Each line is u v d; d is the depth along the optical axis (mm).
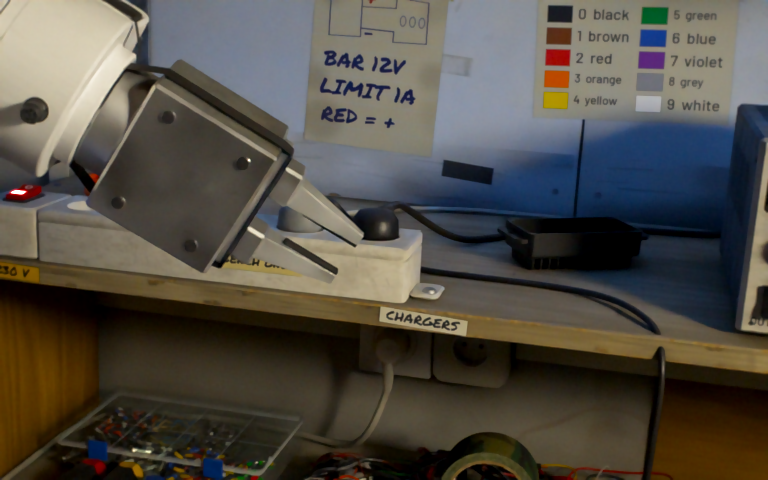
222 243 516
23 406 1195
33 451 1226
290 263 544
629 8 1107
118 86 499
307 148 1228
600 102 1136
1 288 1128
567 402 1232
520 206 1184
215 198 507
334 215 535
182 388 1351
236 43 1219
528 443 1255
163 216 511
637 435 1221
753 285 799
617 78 1127
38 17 478
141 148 499
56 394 1263
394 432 1294
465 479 1184
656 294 913
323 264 547
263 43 1211
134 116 499
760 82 1094
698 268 1002
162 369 1351
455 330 840
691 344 798
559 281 939
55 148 504
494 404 1254
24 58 473
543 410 1241
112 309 1348
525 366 1234
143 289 899
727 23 1088
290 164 528
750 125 875
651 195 1147
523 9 1134
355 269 858
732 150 1011
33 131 483
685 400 1189
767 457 1182
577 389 1226
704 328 830
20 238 926
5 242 930
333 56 1195
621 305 860
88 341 1327
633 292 916
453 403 1266
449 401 1267
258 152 499
